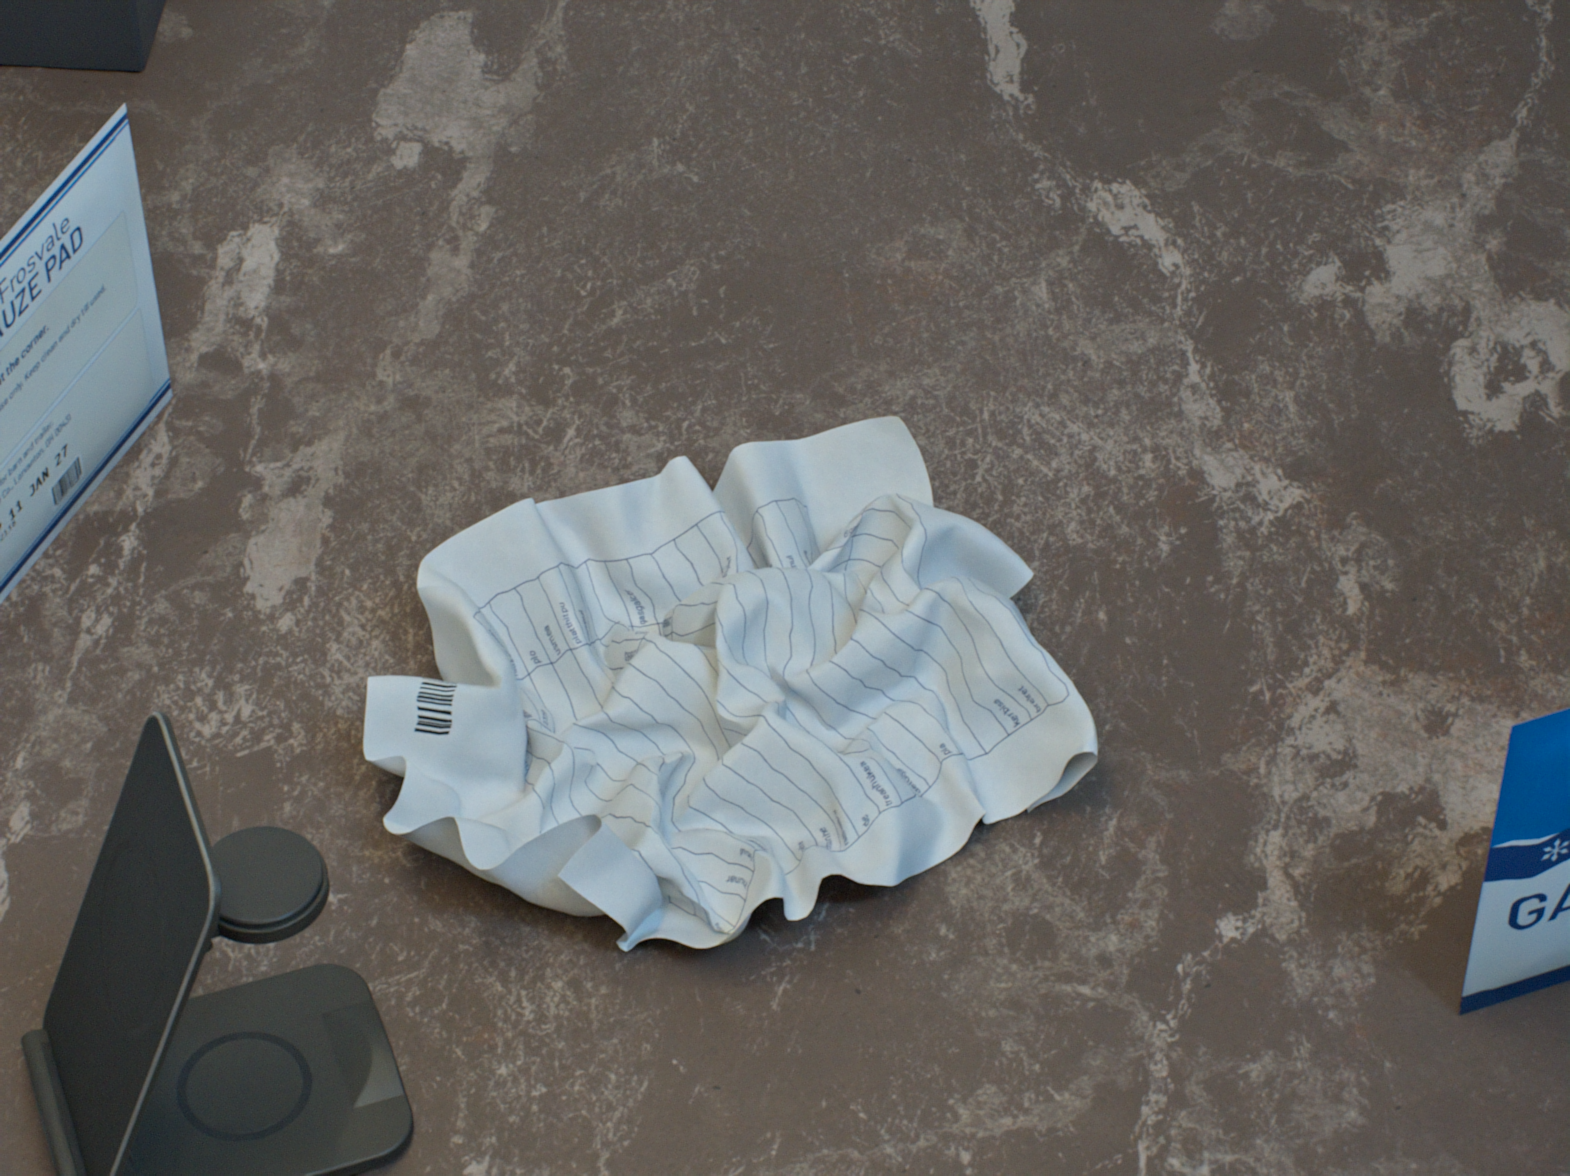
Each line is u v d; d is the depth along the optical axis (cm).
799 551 115.1
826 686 110.8
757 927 108.0
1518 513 117.9
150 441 120.6
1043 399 121.3
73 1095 102.2
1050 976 106.8
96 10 130.1
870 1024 105.9
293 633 115.4
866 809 108.3
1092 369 122.1
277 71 131.9
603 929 108.1
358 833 110.4
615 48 132.5
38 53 131.6
